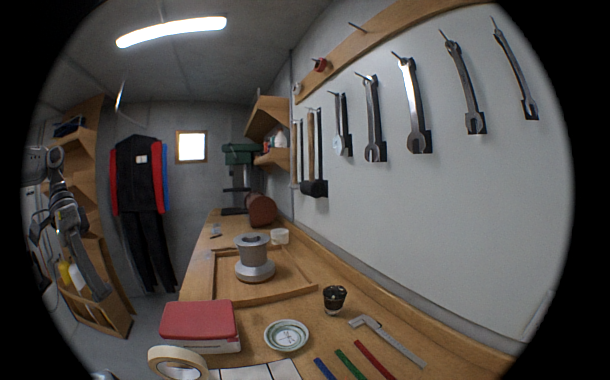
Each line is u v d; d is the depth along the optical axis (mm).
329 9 450
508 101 84
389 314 332
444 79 188
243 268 519
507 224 117
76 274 381
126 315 688
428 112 244
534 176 65
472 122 164
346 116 480
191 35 535
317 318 359
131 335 585
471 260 175
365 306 383
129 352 402
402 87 284
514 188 106
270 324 316
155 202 1024
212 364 192
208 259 650
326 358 233
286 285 501
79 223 93
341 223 551
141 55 498
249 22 553
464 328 149
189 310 265
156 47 503
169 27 370
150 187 997
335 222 584
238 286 482
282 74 1061
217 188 1695
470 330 133
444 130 221
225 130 1676
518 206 98
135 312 846
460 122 186
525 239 77
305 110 733
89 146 573
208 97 1422
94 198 674
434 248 254
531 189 72
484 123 143
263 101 855
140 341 585
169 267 1195
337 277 543
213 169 1650
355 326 308
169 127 1312
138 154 921
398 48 255
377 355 216
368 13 298
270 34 676
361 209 459
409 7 158
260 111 892
